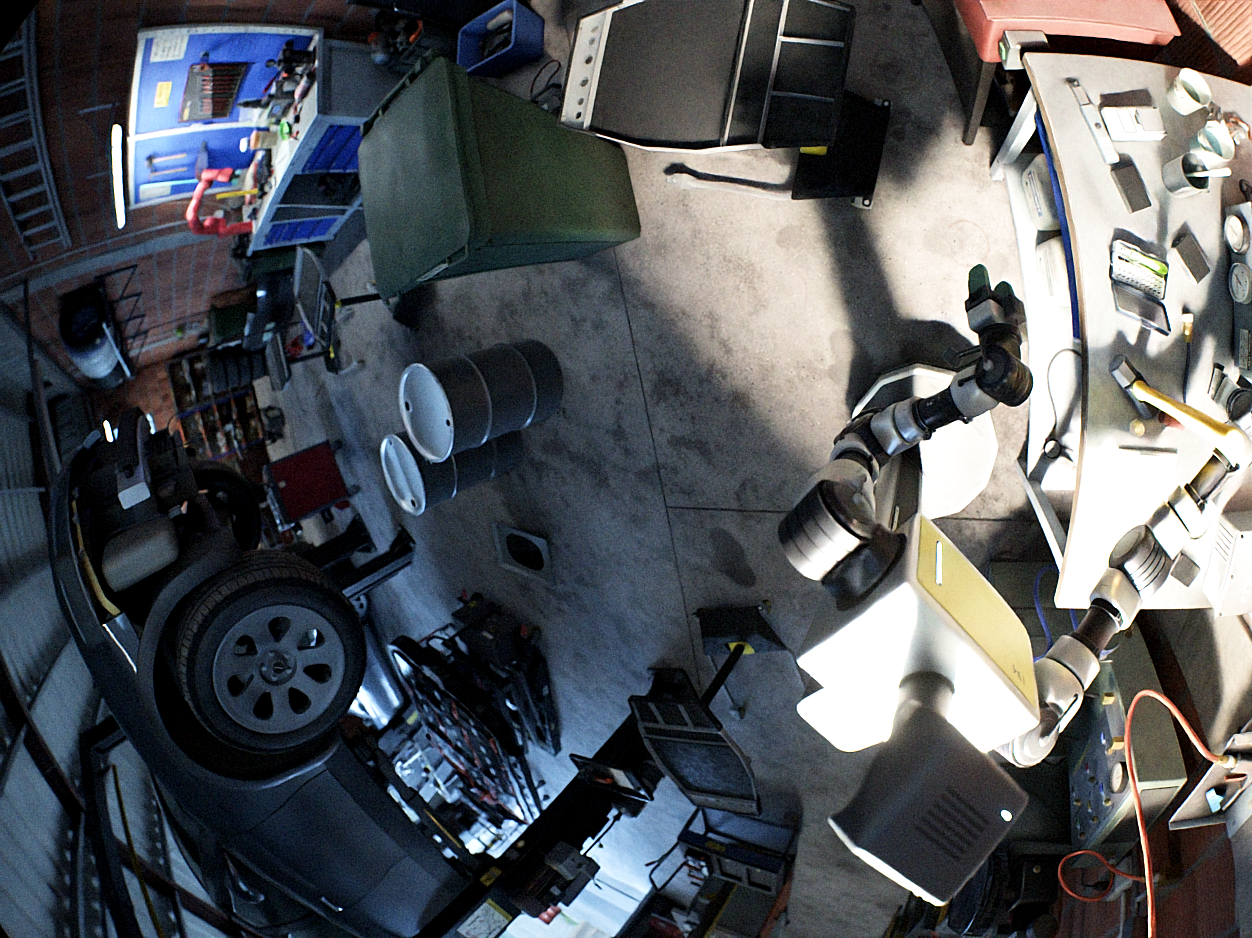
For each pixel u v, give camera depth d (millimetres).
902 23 900
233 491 2086
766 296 1677
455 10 1385
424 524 3943
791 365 1735
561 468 2651
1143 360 477
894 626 443
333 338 3844
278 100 1452
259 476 7318
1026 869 746
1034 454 1141
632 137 994
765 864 2365
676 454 2191
